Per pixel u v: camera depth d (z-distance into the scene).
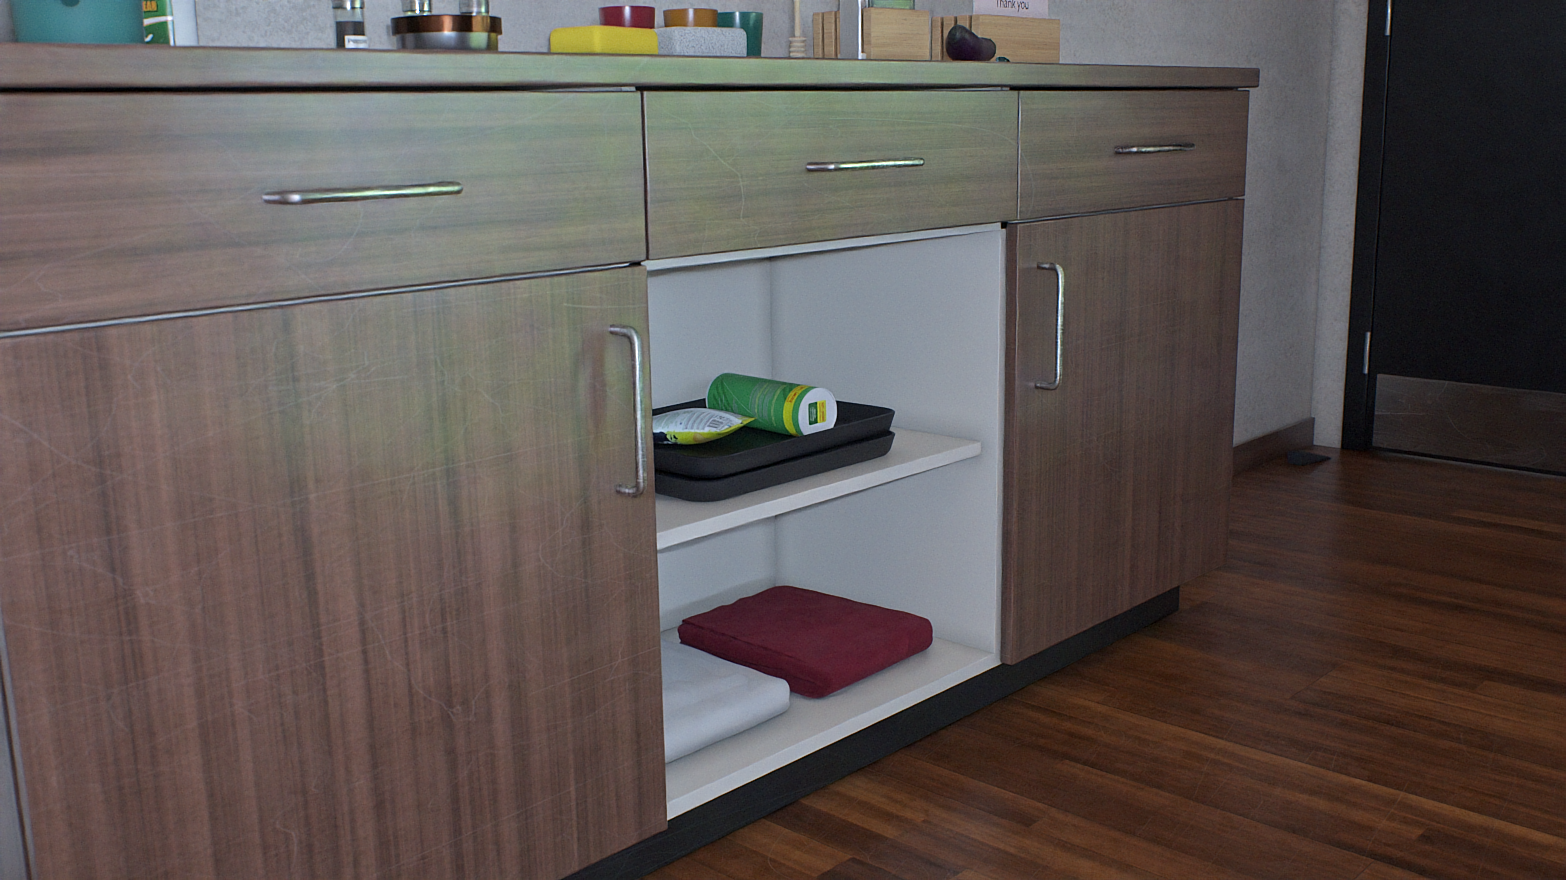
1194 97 2.200
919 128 1.743
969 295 1.975
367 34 1.717
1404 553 2.837
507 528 1.384
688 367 2.127
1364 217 3.569
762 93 1.549
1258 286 3.448
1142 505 2.250
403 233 1.261
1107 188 2.059
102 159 1.072
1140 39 2.932
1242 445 3.475
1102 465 2.149
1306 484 3.368
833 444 1.833
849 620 2.030
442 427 1.316
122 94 1.076
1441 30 3.375
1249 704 2.134
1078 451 2.096
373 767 1.311
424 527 1.317
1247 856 1.701
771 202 1.580
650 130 1.445
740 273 2.177
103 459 1.102
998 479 1.997
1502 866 1.665
